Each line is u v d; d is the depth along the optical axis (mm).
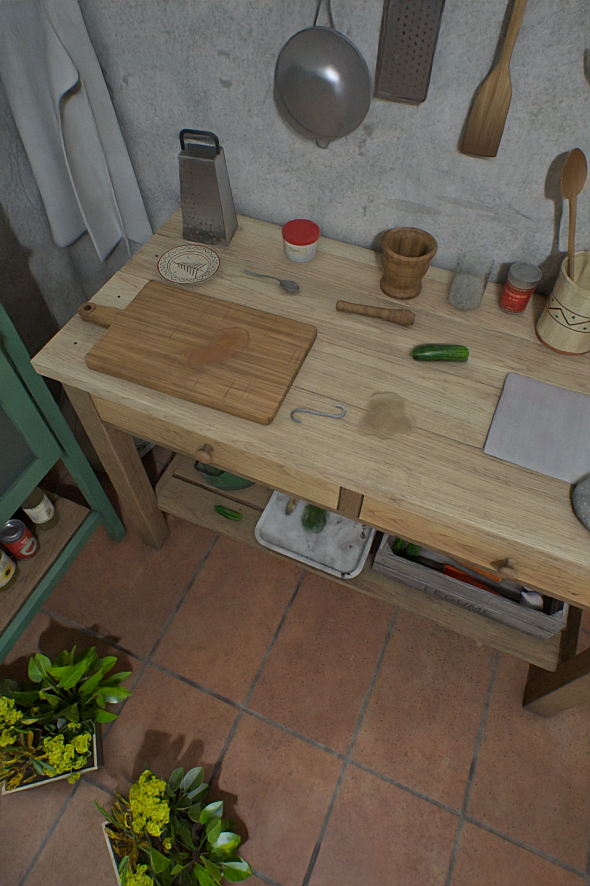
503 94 887
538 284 1163
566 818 1348
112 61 1170
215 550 1744
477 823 1341
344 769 1403
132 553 1735
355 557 1504
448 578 1338
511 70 896
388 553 1374
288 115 1025
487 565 989
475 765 1411
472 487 896
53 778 1294
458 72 931
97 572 1698
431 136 1024
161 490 1647
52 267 1664
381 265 1220
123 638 1586
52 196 1387
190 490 1623
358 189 1162
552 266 1118
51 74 1102
